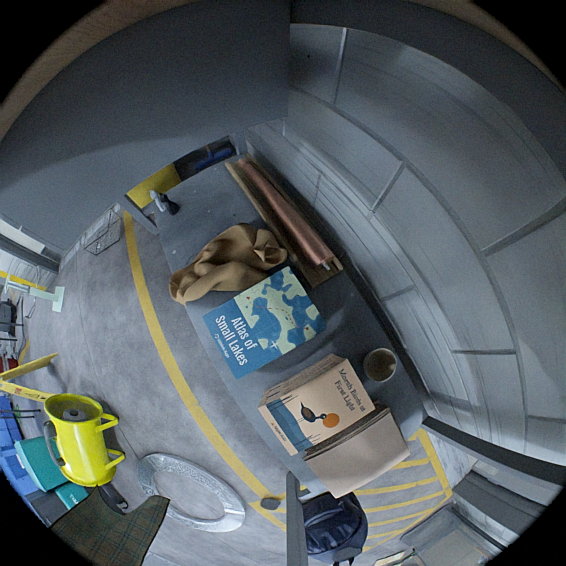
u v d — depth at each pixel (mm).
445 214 236
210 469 593
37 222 125
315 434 353
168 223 653
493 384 230
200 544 362
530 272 122
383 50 108
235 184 697
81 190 172
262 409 368
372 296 626
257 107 253
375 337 558
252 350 442
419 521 406
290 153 559
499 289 190
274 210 613
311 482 428
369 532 432
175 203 638
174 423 650
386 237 412
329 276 594
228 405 689
